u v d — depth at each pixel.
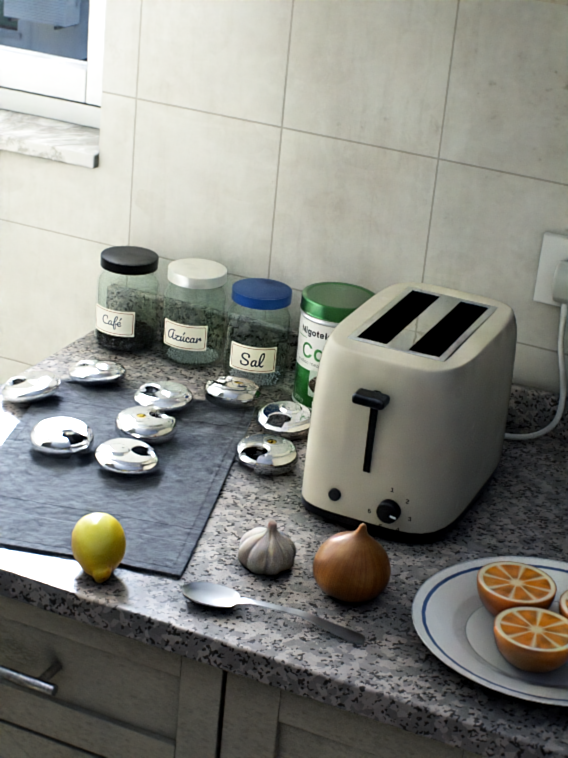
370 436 1.575
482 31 1.768
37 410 1.815
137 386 1.909
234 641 1.420
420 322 1.655
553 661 1.374
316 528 1.625
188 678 1.488
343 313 1.829
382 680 1.383
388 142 1.859
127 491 1.654
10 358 2.198
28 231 2.114
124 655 1.512
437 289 1.755
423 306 1.747
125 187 2.028
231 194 1.969
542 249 1.814
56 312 2.139
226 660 1.422
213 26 1.902
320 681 1.387
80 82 2.113
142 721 1.541
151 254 1.985
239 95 1.918
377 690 1.369
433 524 1.601
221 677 1.472
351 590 1.469
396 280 1.915
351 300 1.856
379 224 1.900
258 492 1.686
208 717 1.494
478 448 1.650
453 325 1.721
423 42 1.801
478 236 1.852
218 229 1.993
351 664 1.402
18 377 1.855
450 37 1.786
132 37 1.952
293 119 1.900
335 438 1.596
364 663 1.405
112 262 1.948
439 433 1.560
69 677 1.561
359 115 1.863
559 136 1.772
